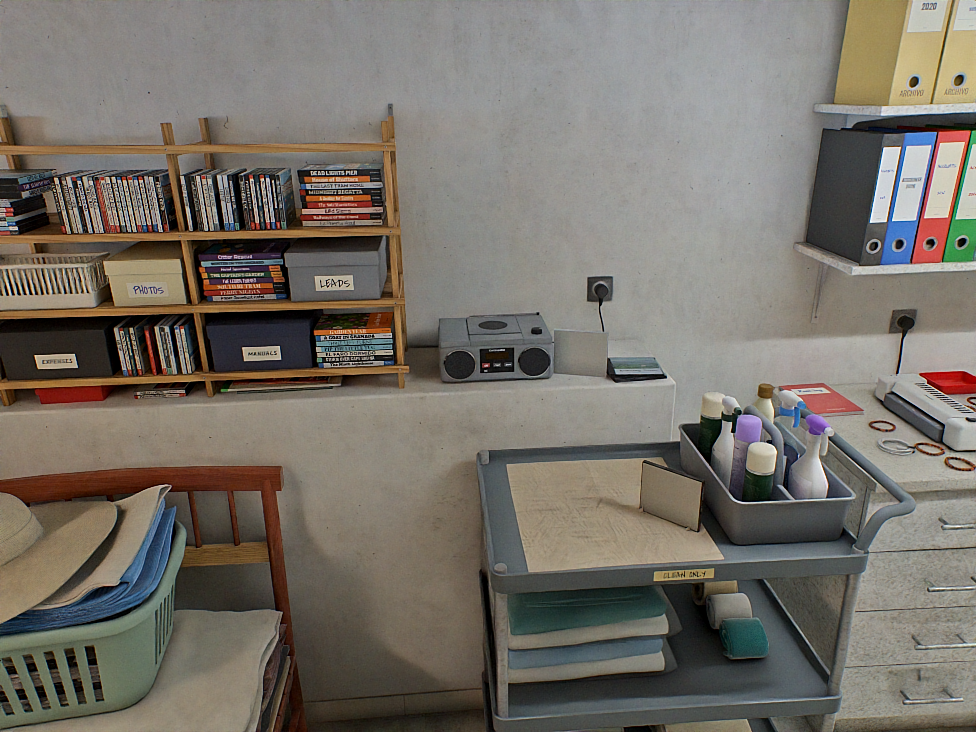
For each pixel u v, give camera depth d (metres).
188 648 1.771
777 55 1.974
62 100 1.877
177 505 1.907
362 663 2.138
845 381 2.341
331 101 1.924
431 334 2.174
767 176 2.087
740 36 1.949
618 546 1.532
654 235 2.121
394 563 2.025
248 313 1.869
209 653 1.756
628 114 1.995
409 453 1.908
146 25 1.832
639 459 1.884
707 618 1.854
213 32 1.847
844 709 2.044
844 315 2.259
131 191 1.654
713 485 1.609
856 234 1.879
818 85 2.010
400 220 2.047
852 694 2.027
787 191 2.107
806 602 2.140
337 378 1.908
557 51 1.925
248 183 1.667
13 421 1.791
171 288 1.746
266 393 1.868
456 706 2.212
